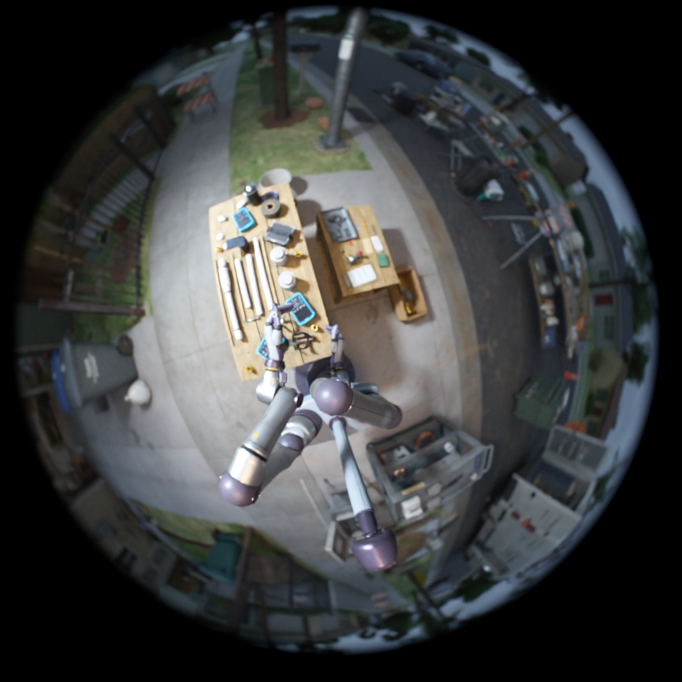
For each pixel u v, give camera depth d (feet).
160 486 4.401
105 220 3.619
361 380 5.521
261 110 4.756
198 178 4.609
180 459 4.703
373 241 3.951
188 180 4.538
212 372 4.956
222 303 2.625
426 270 5.765
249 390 5.115
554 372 7.724
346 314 5.433
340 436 2.226
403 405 5.720
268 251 2.738
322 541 5.498
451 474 3.174
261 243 2.682
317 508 5.380
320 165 5.283
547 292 5.337
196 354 4.877
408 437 5.240
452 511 6.569
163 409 4.657
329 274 5.292
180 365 4.791
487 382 6.314
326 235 3.824
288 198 2.750
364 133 5.455
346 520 3.862
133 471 4.094
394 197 5.600
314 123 5.172
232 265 2.631
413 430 5.268
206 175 4.656
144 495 4.069
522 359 6.735
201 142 4.420
